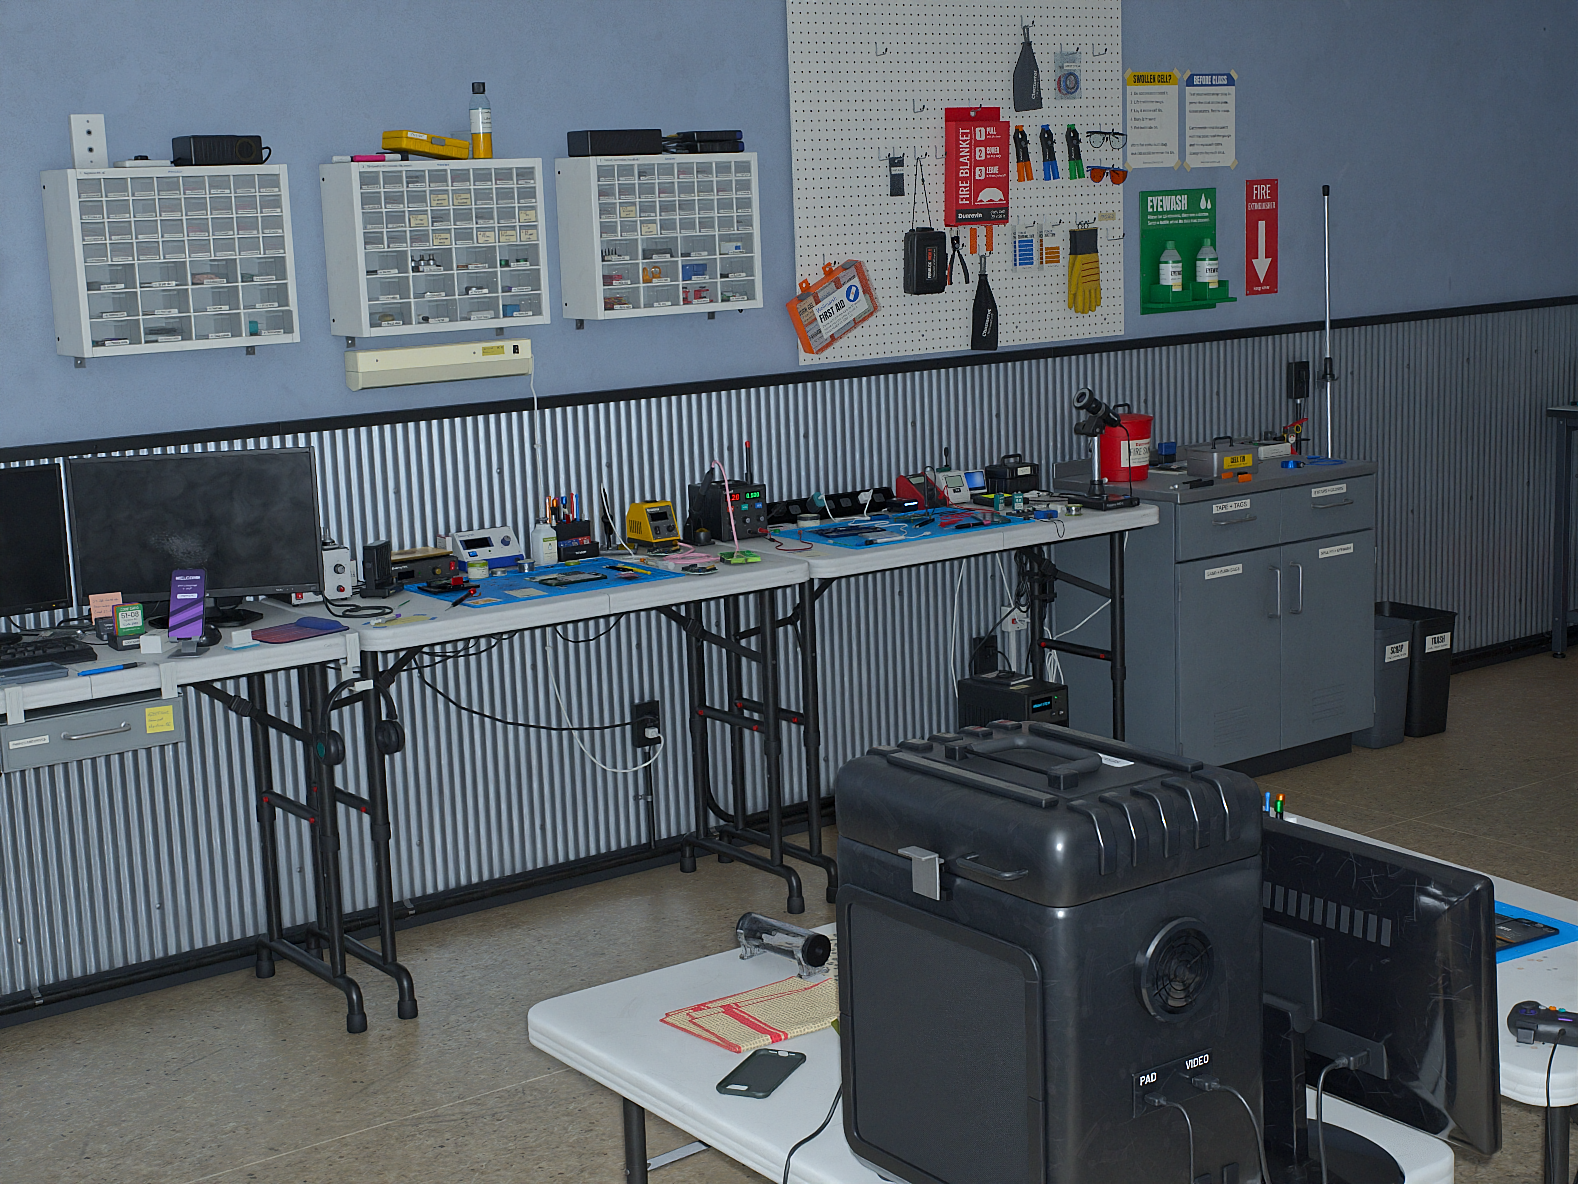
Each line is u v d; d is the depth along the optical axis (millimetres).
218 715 5366
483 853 5839
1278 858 2713
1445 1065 2556
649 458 5992
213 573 5007
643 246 5905
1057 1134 2427
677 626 6109
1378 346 7678
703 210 5888
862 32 6246
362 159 5257
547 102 5715
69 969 5222
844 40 6213
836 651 6449
